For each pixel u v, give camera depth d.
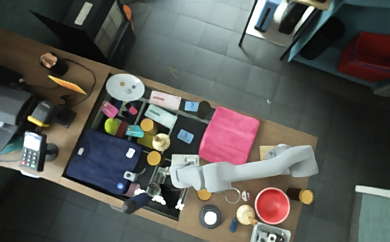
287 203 0.900
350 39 1.943
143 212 0.933
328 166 1.918
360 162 1.934
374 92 2.067
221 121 1.011
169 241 1.751
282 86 2.065
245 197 0.956
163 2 2.222
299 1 1.402
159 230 1.766
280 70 2.099
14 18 1.391
